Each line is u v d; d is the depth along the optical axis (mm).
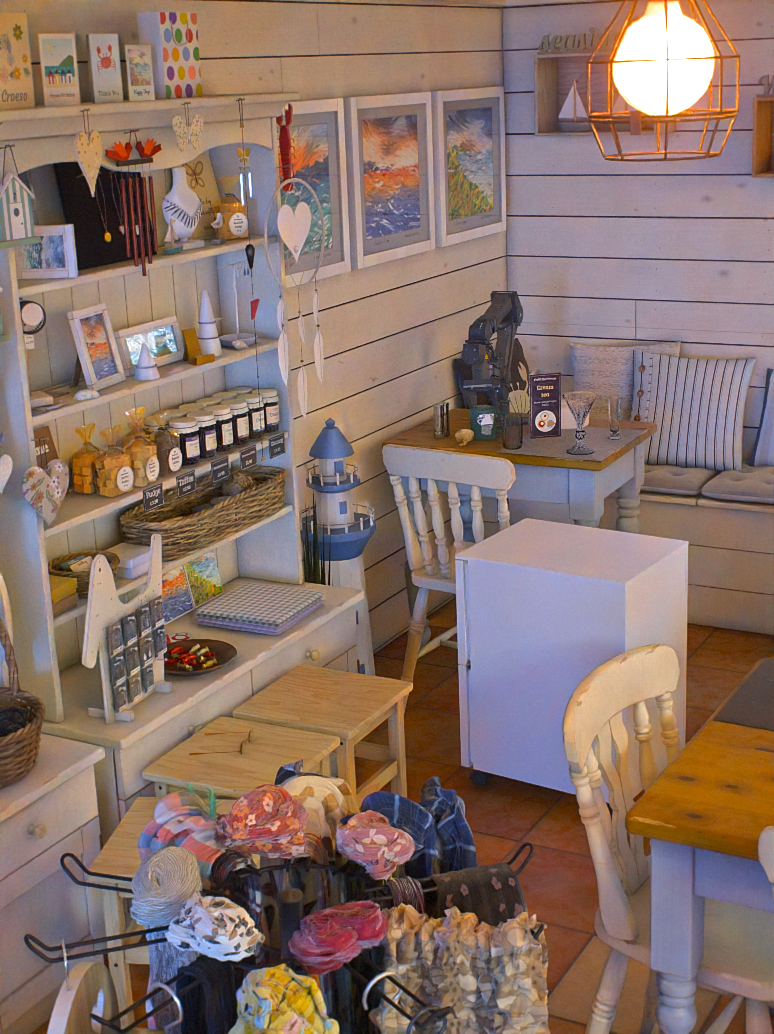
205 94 4121
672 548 4091
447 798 1916
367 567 5178
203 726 3709
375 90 4908
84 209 3528
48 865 3204
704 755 2679
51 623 3441
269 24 4351
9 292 3230
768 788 2549
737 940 2676
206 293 3938
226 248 3900
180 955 1777
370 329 5034
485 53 5573
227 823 1799
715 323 5581
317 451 4553
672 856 2496
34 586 3420
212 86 4145
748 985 2560
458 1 5348
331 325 4814
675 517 5353
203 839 1856
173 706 3566
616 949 2723
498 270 5856
